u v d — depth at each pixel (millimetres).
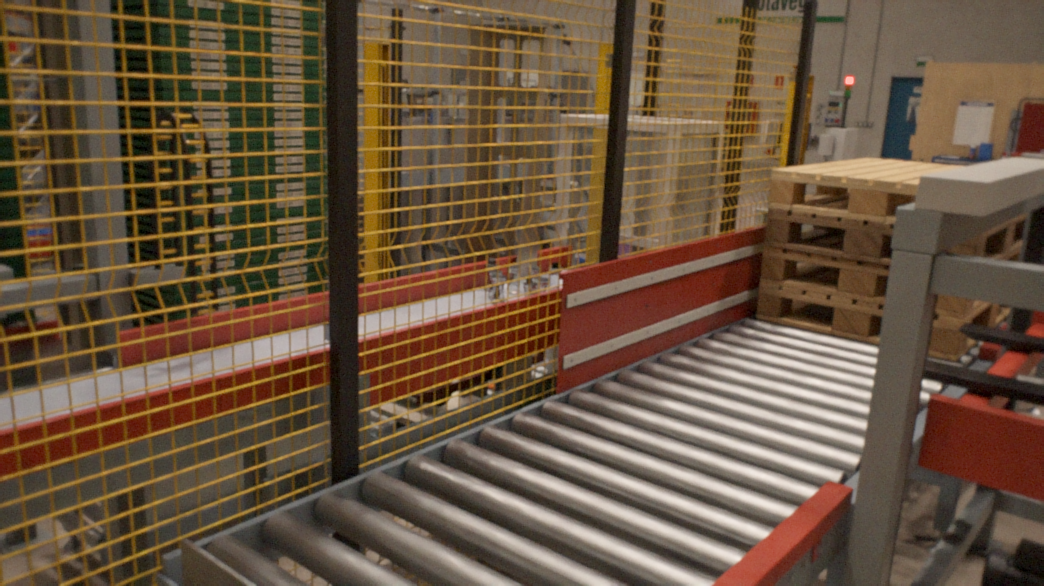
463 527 1874
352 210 1951
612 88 2713
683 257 3182
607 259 2832
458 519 1893
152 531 2715
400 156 5371
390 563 3043
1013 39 16065
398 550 1794
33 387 2028
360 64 5425
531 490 2096
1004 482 1863
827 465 2336
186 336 2303
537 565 1744
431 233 7171
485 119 3438
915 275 1787
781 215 3522
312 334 2530
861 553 1960
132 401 1734
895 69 17459
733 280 3562
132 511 1713
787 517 1874
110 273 2266
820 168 3655
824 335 3468
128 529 2446
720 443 2388
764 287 3627
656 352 3159
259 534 1870
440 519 1912
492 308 2570
